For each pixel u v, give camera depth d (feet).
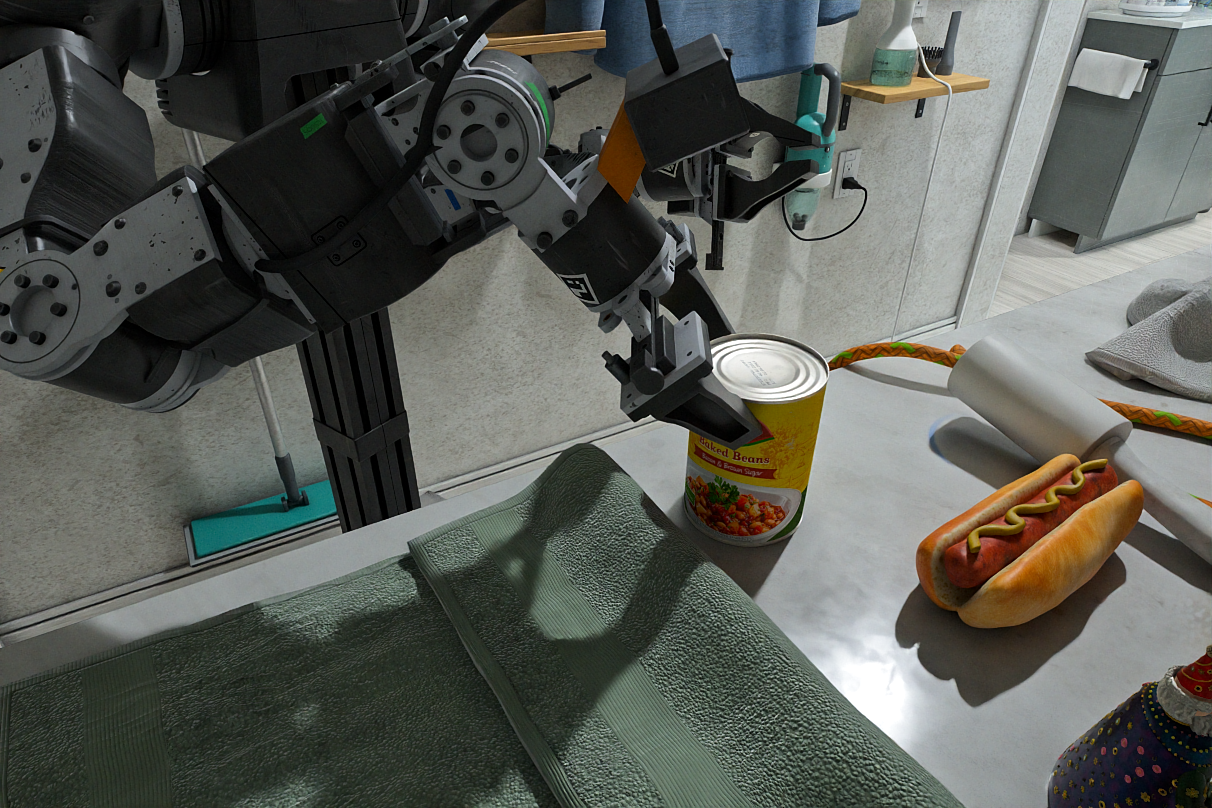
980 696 1.221
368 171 1.130
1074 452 1.558
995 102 6.866
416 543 1.429
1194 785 0.865
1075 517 1.343
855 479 1.676
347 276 1.172
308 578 1.436
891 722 1.183
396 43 1.876
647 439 1.801
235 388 4.735
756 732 1.082
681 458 1.740
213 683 1.210
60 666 1.221
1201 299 2.019
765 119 1.992
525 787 1.076
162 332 1.135
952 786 1.098
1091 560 1.312
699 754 1.083
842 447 1.773
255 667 1.228
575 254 1.212
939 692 1.228
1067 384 1.628
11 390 4.139
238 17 1.575
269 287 1.179
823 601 1.386
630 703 1.153
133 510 4.791
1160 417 1.815
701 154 2.072
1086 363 2.089
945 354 1.957
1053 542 1.289
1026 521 1.342
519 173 1.127
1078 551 1.301
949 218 7.337
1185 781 0.870
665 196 2.193
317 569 1.455
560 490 1.485
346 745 1.130
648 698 1.161
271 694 1.199
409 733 1.143
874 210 6.773
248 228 1.122
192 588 1.416
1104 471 1.459
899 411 1.896
